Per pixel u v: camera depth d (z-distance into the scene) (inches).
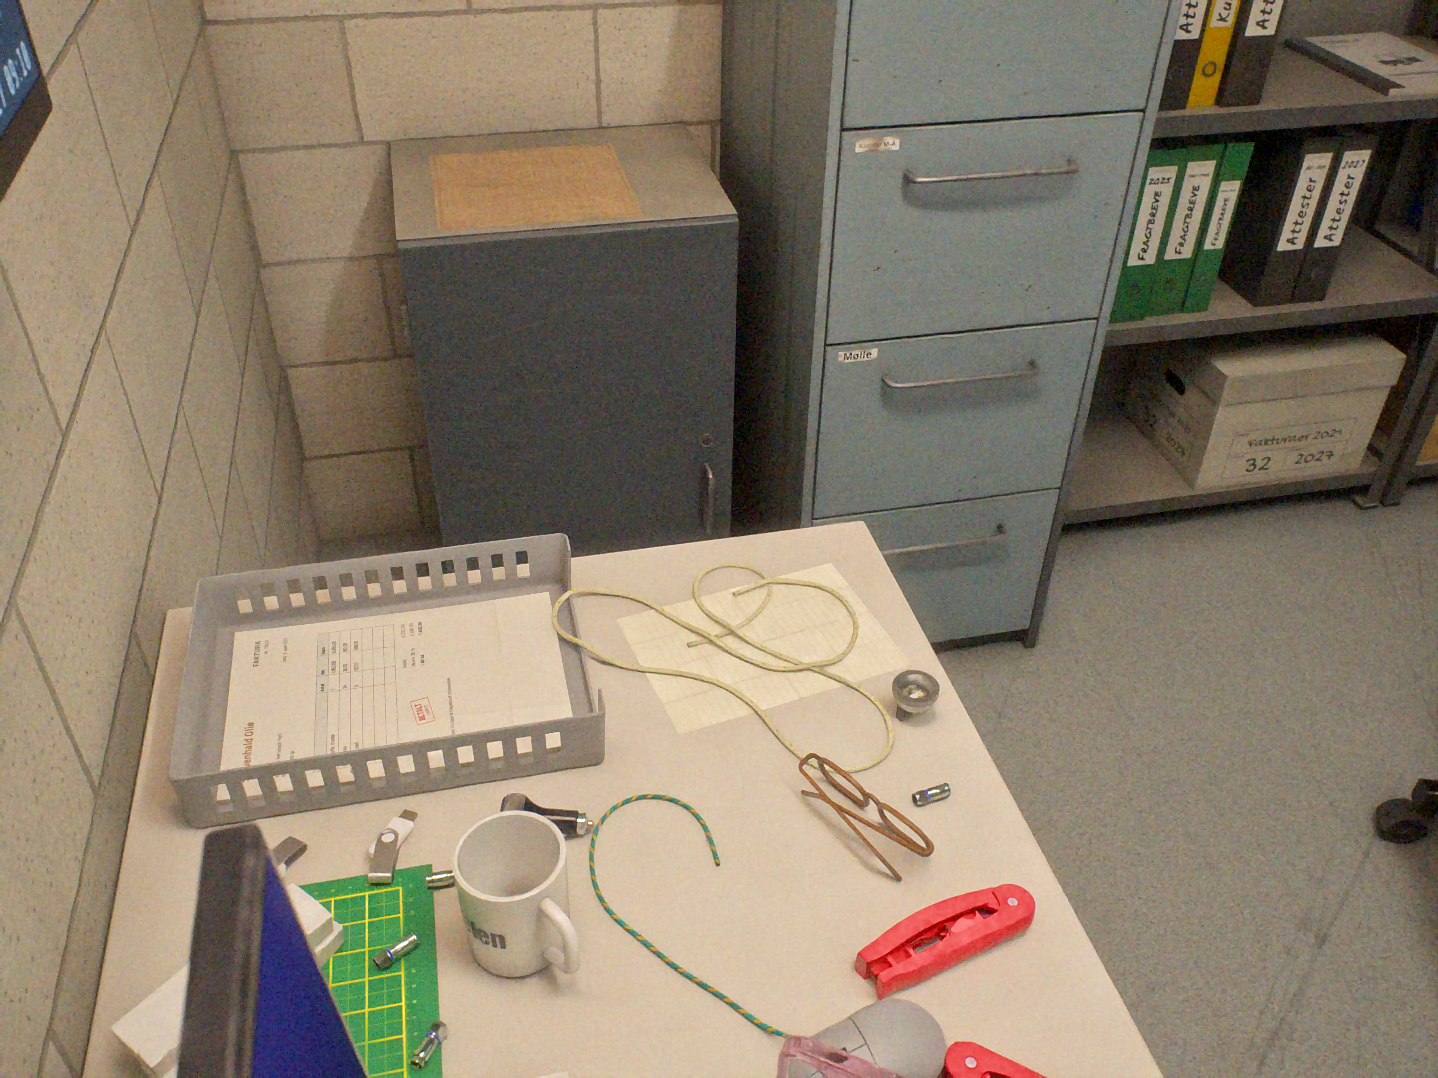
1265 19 77.34
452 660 45.74
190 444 56.88
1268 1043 66.36
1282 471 100.90
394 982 35.52
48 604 35.78
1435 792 74.45
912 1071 32.54
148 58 58.71
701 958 36.44
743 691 45.21
